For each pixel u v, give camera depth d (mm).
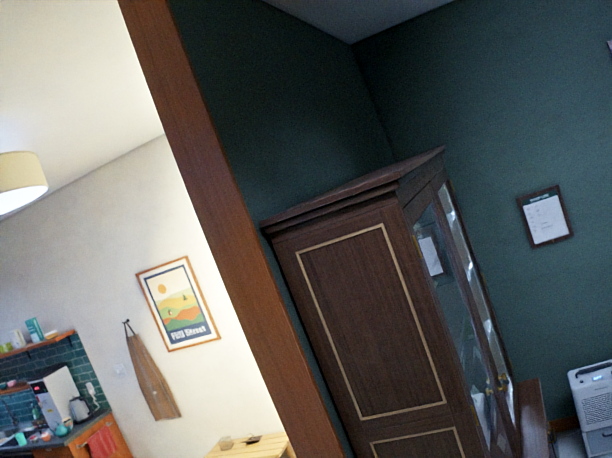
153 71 1301
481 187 3113
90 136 2979
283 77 1884
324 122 2159
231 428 4089
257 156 1475
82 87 2119
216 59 1432
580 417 2788
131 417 4440
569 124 2870
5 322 4780
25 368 4800
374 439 1367
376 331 1309
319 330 1356
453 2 2949
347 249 1292
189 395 4161
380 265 1272
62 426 4085
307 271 1339
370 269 1283
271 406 3917
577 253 2991
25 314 4649
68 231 4253
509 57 2909
